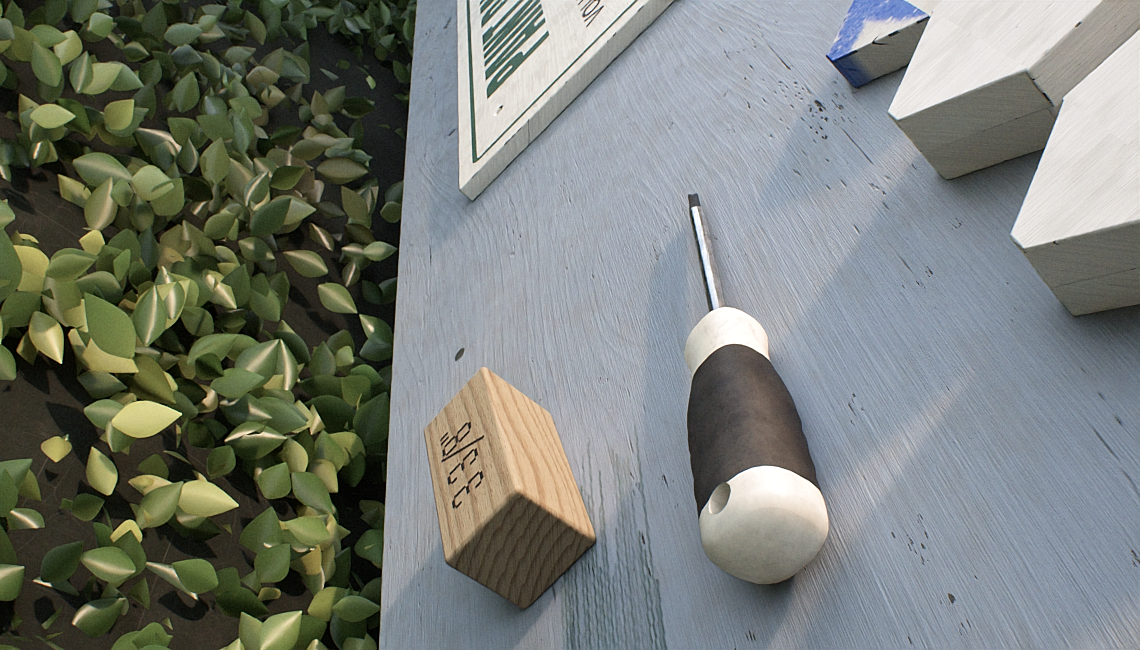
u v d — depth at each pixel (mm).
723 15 537
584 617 338
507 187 627
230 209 697
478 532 344
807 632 266
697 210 419
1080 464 233
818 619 266
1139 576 207
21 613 400
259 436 560
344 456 607
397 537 470
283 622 477
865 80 395
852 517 278
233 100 781
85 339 510
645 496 352
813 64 436
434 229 684
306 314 734
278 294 706
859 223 350
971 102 294
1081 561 219
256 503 558
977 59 297
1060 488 234
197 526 503
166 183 593
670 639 303
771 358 344
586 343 444
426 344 578
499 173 650
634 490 359
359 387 631
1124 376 237
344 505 617
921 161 344
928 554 252
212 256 642
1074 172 242
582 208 527
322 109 963
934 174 335
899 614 248
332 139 897
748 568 271
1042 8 287
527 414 406
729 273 392
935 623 239
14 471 425
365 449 661
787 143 415
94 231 548
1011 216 297
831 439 301
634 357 408
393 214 902
